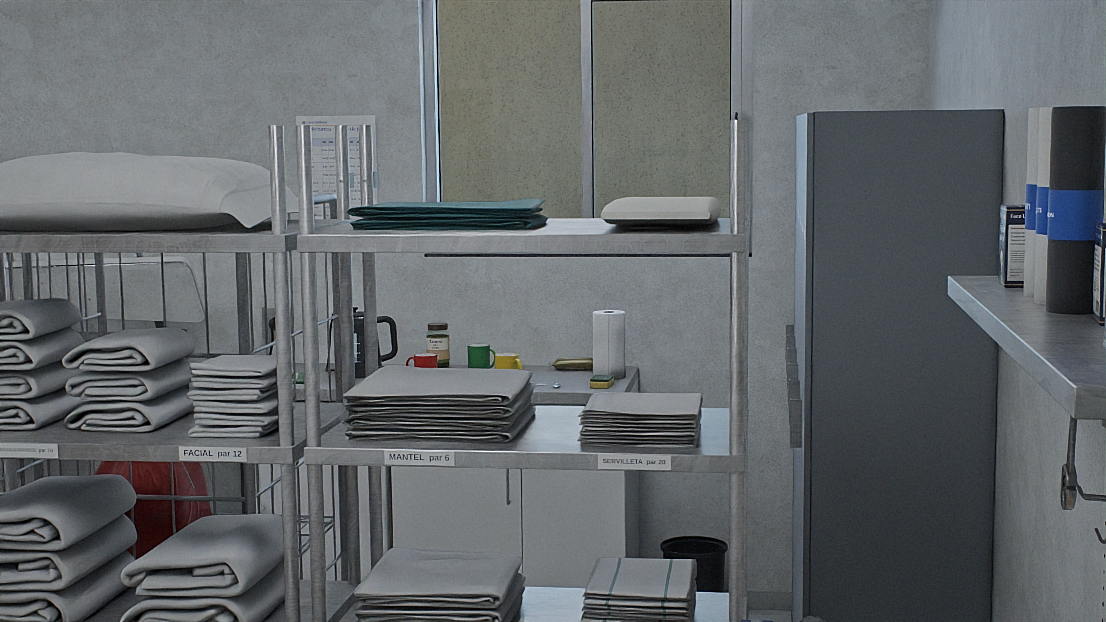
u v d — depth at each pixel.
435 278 5.625
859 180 3.574
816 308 3.626
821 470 3.674
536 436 2.643
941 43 4.848
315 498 2.586
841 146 3.569
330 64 5.577
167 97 5.680
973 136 3.525
